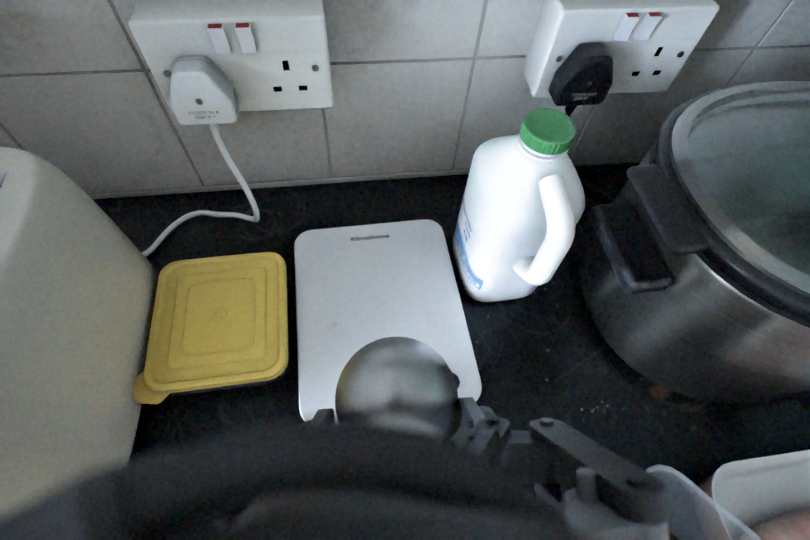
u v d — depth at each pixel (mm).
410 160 541
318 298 451
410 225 506
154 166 495
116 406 351
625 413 422
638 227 359
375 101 461
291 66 370
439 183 567
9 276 262
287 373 426
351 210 537
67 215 313
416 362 185
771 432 419
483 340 455
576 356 450
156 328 402
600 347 457
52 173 313
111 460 341
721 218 297
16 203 284
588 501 117
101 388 333
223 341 399
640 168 329
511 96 480
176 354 391
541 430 152
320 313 442
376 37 402
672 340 366
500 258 398
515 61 443
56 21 355
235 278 433
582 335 463
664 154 336
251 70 368
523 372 439
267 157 506
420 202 549
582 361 448
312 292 454
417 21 395
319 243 487
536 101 490
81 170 485
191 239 503
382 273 470
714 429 418
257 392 415
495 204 359
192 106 363
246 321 411
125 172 496
